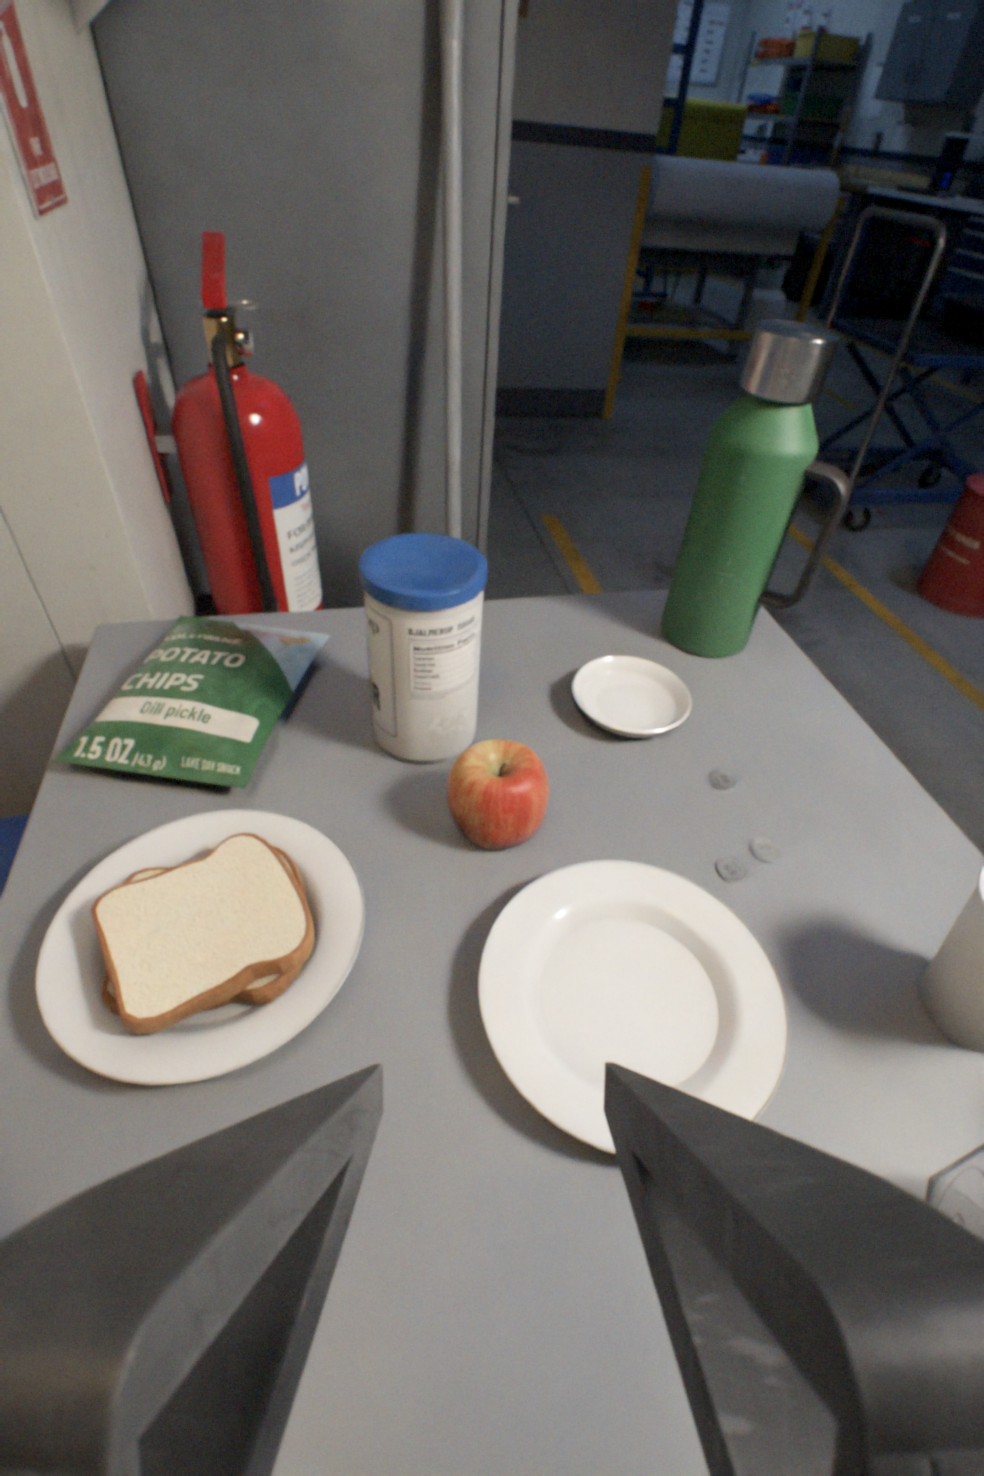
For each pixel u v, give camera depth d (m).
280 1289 0.092
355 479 1.109
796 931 0.488
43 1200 0.337
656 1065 0.406
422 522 1.186
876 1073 0.418
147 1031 0.375
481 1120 0.380
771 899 0.507
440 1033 0.414
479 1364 0.306
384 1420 0.291
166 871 0.443
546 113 2.644
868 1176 0.079
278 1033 0.387
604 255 3.009
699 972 0.453
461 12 0.765
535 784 0.491
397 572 0.489
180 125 0.793
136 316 0.798
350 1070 0.394
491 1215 0.348
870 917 0.502
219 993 0.390
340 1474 0.279
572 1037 0.414
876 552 2.616
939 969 0.433
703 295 6.249
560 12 2.470
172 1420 0.079
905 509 2.950
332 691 0.638
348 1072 0.393
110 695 0.609
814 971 0.466
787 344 0.543
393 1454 0.284
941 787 1.680
